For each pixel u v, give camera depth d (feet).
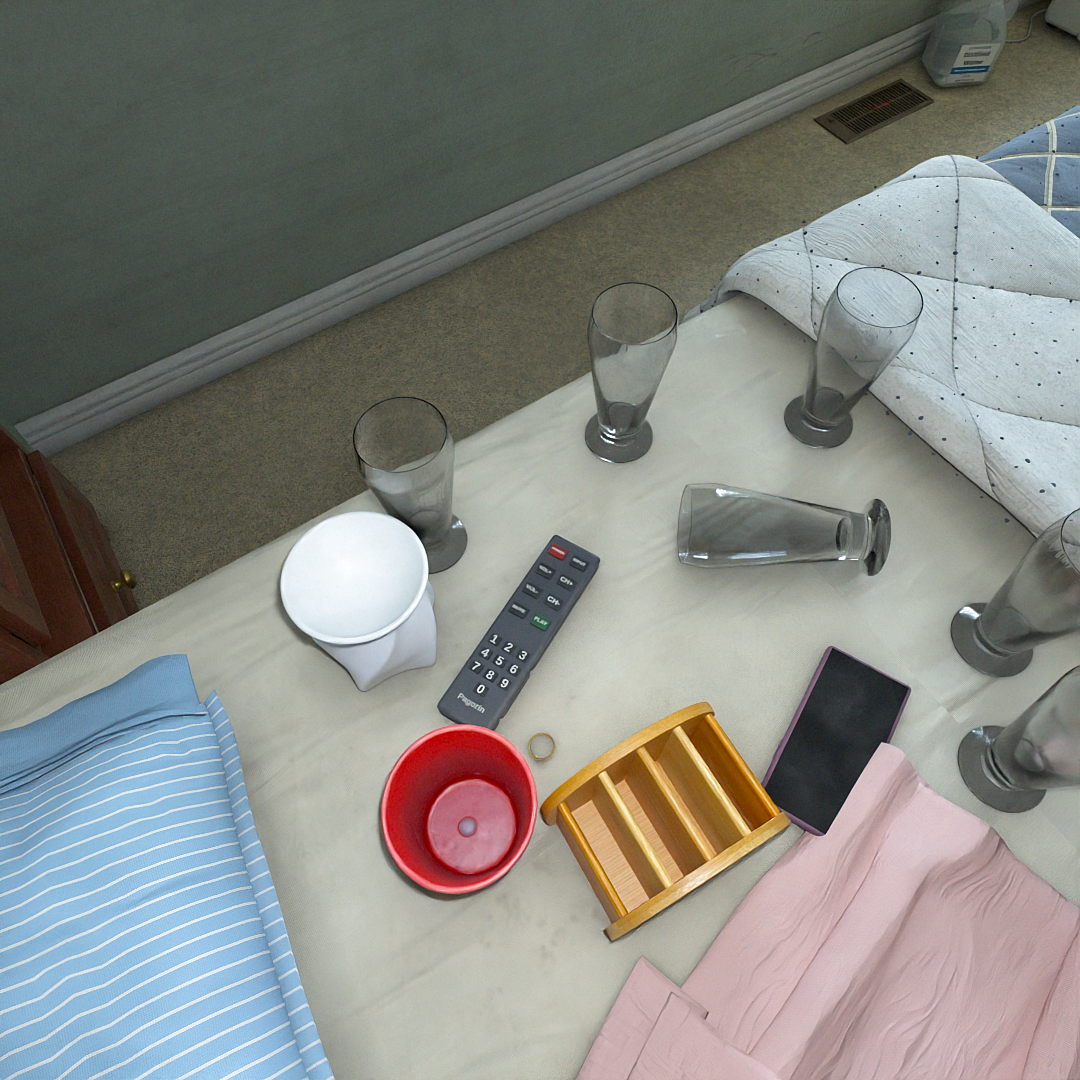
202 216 4.531
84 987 1.420
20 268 4.170
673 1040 1.728
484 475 2.499
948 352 2.606
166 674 2.014
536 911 1.879
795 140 6.638
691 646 2.208
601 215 6.195
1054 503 2.182
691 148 6.414
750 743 2.070
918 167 3.158
